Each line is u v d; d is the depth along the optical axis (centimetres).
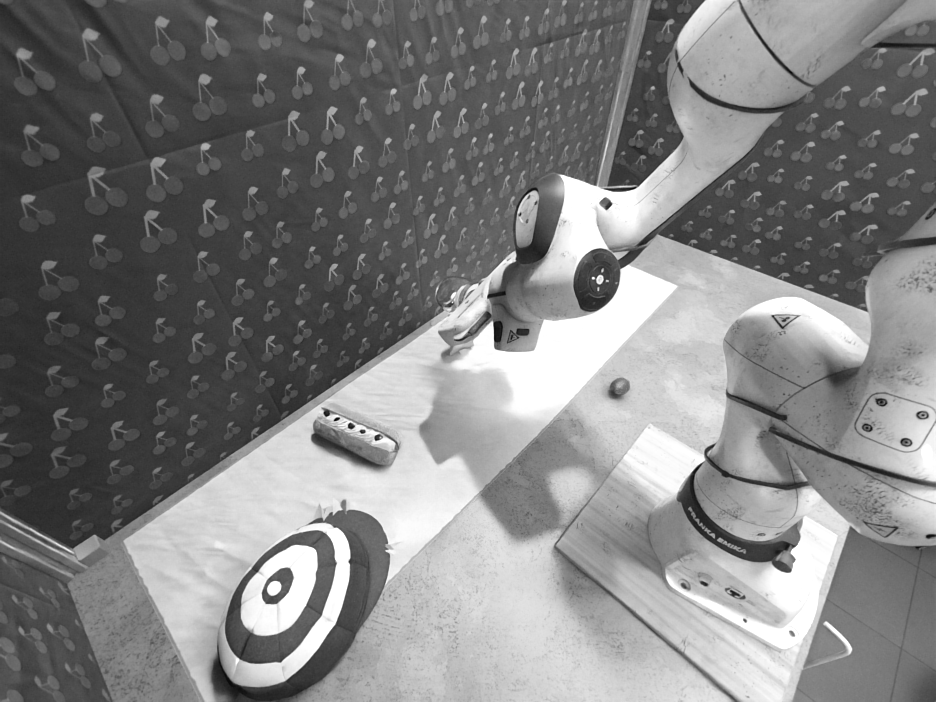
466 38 71.0
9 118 39.1
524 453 77.5
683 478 72.6
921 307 30.3
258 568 54.7
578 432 80.4
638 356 93.8
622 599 60.1
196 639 58.3
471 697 53.7
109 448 61.0
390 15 59.9
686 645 56.2
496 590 62.0
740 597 57.0
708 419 82.1
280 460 77.1
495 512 70.0
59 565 61.8
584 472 74.7
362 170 68.9
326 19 54.2
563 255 49.3
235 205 57.3
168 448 68.0
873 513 33.5
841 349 39.0
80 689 50.0
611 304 106.0
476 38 72.4
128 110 44.8
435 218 86.8
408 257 86.6
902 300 31.3
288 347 75.6
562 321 101.9
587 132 113.0
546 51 86.5
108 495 64.5
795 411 39.2
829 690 116.9
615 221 53.6
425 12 63.5
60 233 45.7
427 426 81.7
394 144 70.9
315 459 77.1
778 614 54.5
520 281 55.8
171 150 49.2
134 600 61.7
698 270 115.5
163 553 66.1
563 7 83.9
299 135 58.9
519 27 78.2
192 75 47.2
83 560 63.6
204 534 68.1
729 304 105.5
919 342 30.7
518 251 54.3
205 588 62.6
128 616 60.3
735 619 57.4
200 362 64.7
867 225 94.5
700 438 79.2
